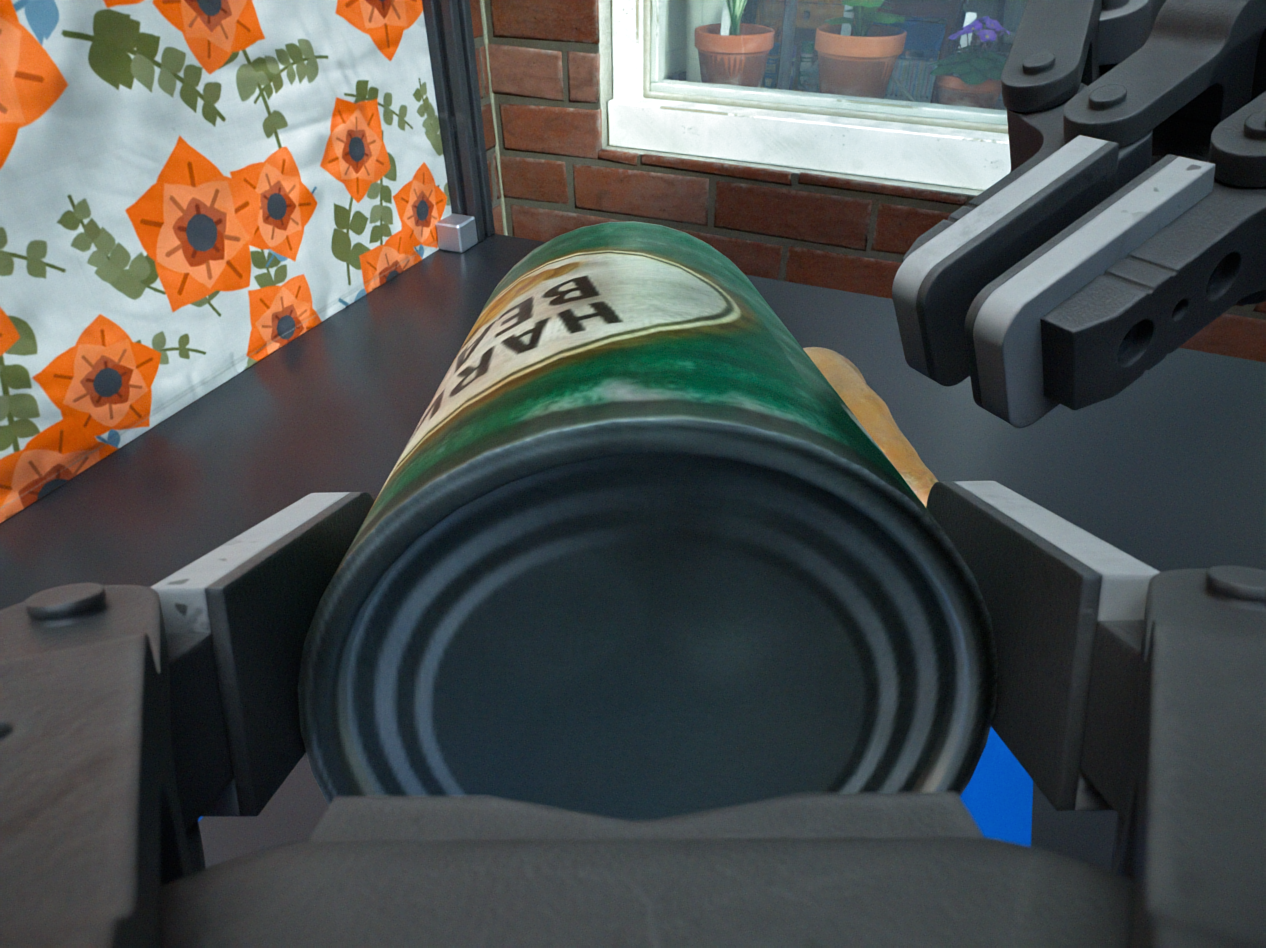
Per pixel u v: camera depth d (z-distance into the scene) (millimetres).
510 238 787
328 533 88
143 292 493
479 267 730
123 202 467
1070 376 103
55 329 448
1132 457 493
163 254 499
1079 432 515
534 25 1068
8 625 57
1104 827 301
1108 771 64
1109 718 63
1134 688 60
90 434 482
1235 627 51
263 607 73
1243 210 100
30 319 434
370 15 612
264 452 498
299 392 556
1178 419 527
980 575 85
